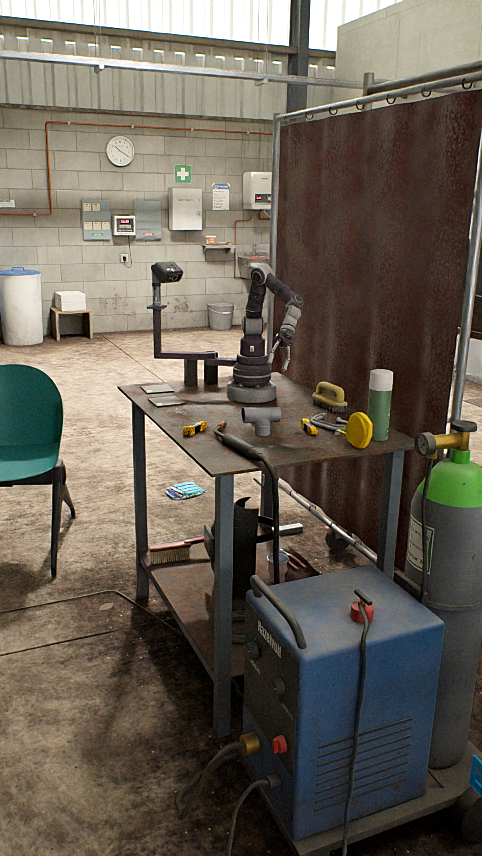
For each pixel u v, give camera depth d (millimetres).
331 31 8845
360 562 3171
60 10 7630
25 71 7705
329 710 1552
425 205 2076
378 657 1565
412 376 2223
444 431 2092
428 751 1724
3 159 7555
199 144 8312
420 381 2186
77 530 3435
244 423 2225
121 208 8174
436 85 1958
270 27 8559
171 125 8127
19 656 2487
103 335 8315
